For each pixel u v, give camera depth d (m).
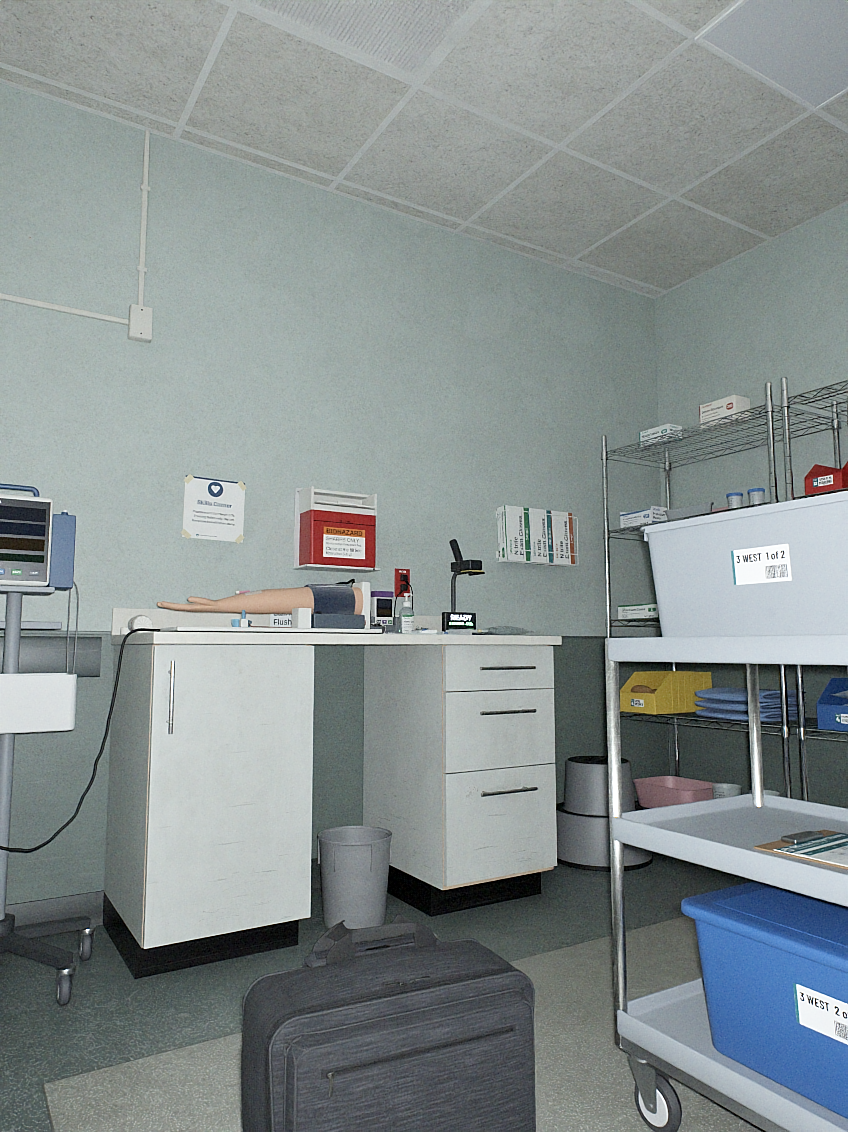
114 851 2.377
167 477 2.716
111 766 2.492
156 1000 1.937
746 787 3.502
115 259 2.691
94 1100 1.508
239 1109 1.478
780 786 3.361
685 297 3.954
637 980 2.051
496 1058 1.175
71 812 2.463
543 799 2.708
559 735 3.524
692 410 3.877
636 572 3.875
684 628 1.457
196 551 2.745
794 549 1.266
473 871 2.533
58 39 2.371
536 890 2.769
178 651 2.109
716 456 3.715
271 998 1.165
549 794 2.724
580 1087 1.551
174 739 2.082
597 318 3.896
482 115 2.709
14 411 2.484
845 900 1.106
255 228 2.975
